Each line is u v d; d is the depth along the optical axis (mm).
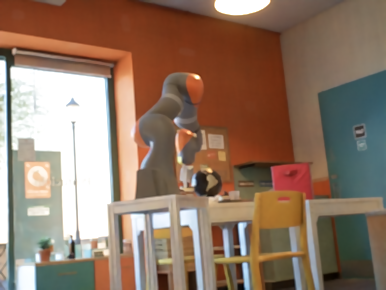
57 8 5040
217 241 5596
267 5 6013
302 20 6528
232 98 6147
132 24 5520
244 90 6289
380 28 5662
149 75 5515
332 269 5830
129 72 5442
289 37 6727
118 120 5581
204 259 2706
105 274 4706
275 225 2820
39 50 5185
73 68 5414
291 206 2907
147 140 2697
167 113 2835
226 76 6162
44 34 4905
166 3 5747
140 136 2707
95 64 5577
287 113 6653
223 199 3403
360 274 5649
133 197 5253
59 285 4443
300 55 6562
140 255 3328
